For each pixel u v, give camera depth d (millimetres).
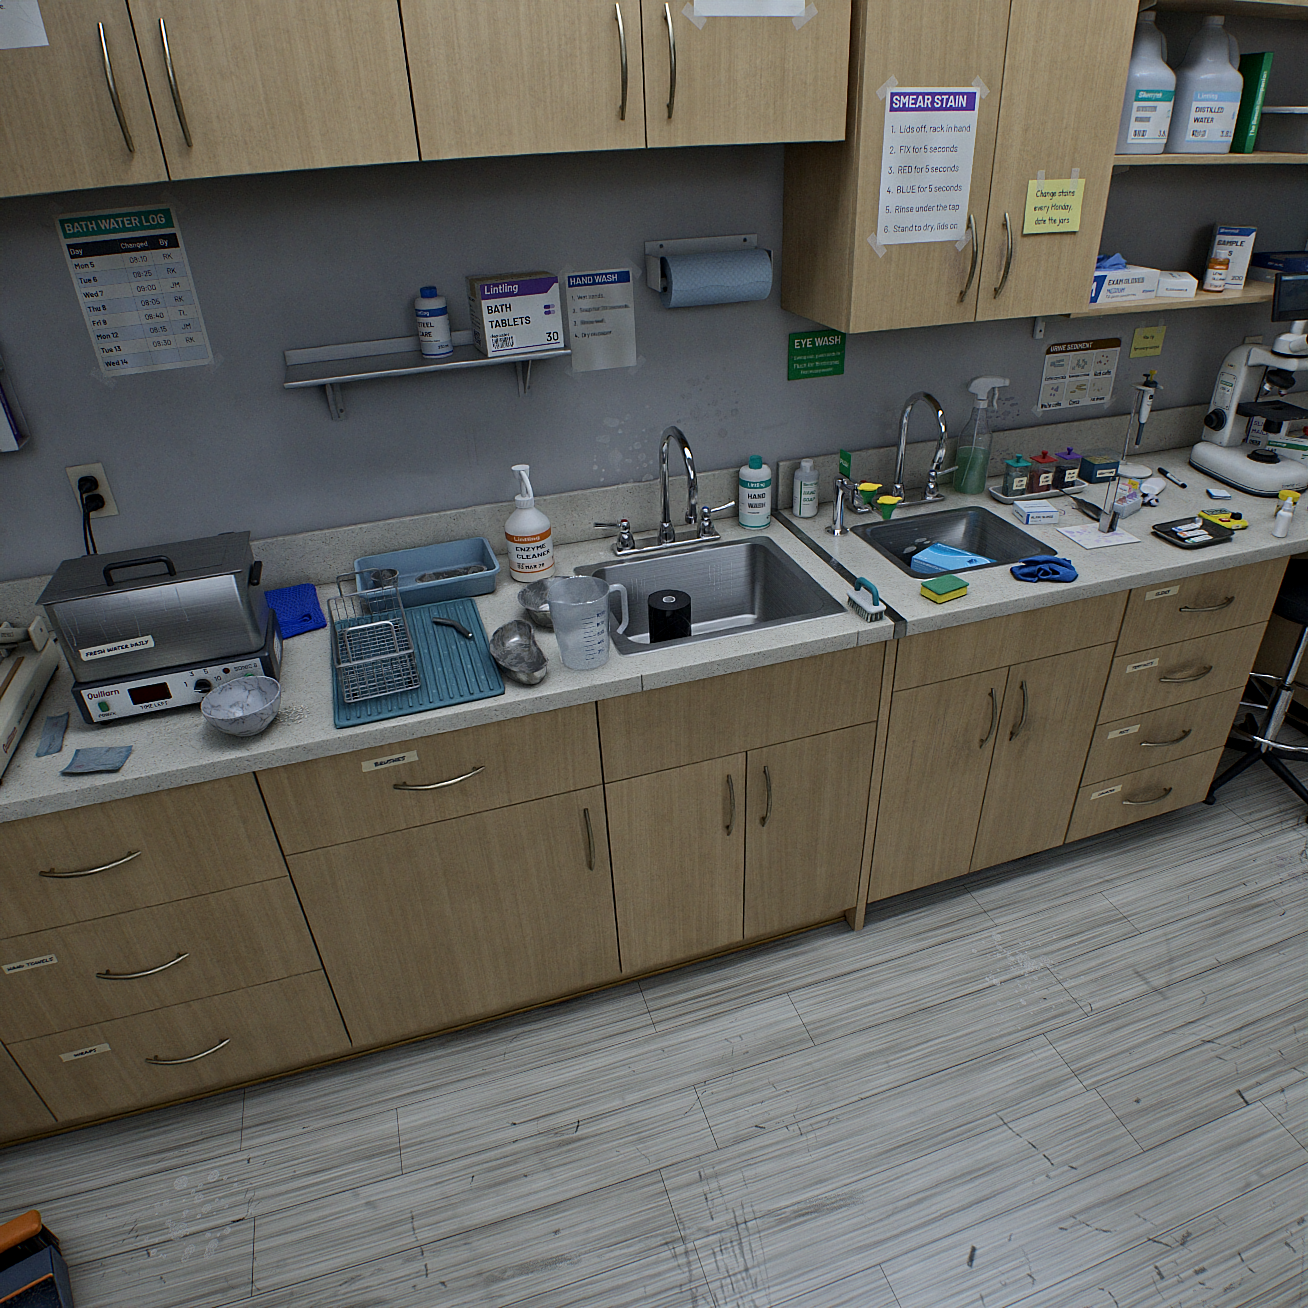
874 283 1740
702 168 1847
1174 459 2528
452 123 1389
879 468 2319
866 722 1913
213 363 1737
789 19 1462
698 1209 1680
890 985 2110
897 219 1690
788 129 1550
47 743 1508
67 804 1408
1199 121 1925
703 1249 1616
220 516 1885
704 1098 1880
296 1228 1663
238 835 1564
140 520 1837
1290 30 2089
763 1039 1999
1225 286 2230
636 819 1838
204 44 1239
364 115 1346
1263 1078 1846
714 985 2131
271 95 1296
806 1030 2014
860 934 2247
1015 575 1926
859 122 1588
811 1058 1952
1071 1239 1595
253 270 1683
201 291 1672
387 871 1705
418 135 1383
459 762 1635
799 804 1966
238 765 1471
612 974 2049
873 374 2204
